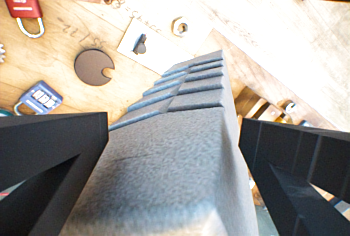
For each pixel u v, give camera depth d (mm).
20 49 349
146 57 402
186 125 75
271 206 52
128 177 59
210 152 56
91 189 60
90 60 364
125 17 363
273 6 1309
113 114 460
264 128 56
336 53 1648
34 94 373
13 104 394
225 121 77
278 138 50
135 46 379
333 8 1426
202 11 1215
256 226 72
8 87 376
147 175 57
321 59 1642
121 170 63
